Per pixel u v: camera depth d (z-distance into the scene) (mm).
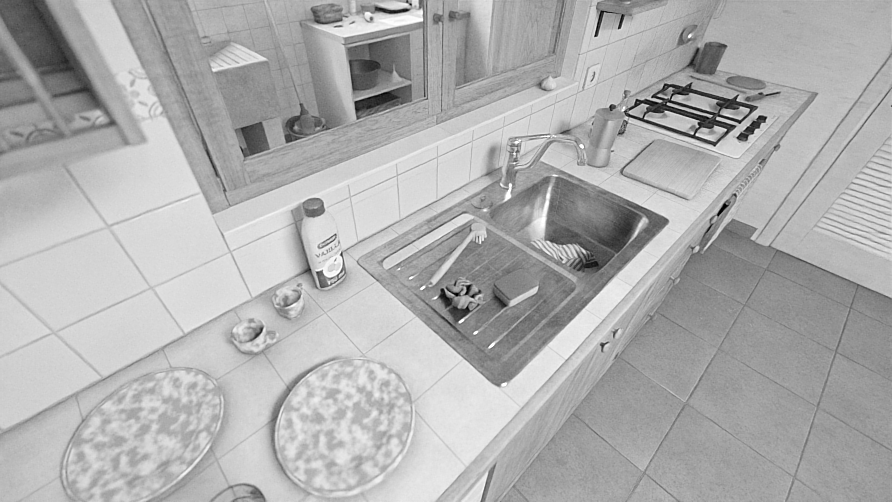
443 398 745
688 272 2279
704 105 1819
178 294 788
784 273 2284
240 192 833
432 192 1198
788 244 2377
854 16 1784
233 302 890
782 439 1576
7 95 472
